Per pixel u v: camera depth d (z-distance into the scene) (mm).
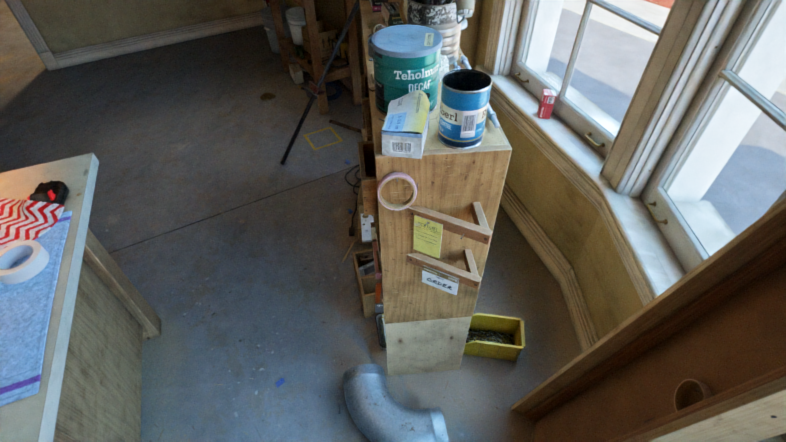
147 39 4087
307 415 1573
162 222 2344
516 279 2007
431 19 1102
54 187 1187
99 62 3944
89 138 2989
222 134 2982
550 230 1993
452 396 1612
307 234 2253
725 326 830
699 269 837
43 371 821
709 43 1066
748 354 755
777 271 757
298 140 2904
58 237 1084
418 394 1621
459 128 865
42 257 1005
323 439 1510
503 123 2198
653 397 960
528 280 2001
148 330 1775
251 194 2501
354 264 1912
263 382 1668
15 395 783
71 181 1259
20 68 3902
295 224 2310
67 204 1183
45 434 750
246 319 1880
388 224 1038
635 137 1342
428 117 938
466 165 923
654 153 1316
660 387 949
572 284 1839
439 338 1486
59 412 1048
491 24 2042
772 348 712
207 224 2325
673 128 1247
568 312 1869
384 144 874
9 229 1103
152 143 2921
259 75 3650
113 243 2235
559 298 1923
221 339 1810
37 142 2969
